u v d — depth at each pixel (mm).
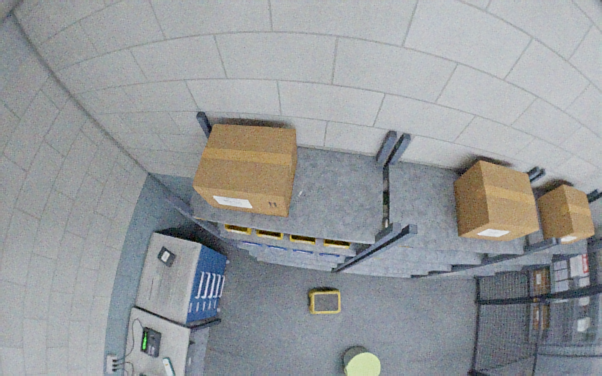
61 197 903
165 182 1936
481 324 2131
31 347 498
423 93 723
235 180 818
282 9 527
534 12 307
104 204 1284
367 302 2449
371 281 2548
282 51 666
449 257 1315
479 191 849
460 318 2302
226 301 2441
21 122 551
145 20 535
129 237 1577
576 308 1320
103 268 1270
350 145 1094
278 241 1369
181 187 1993
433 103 753
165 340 1461
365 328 2325
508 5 335
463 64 567
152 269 1754
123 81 798
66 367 718
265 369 2128
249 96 876
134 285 1626
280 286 2529
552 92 499
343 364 2157
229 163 847
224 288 2503
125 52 650
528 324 2131
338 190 1067
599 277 1087
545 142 725
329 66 700
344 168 1114
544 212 967
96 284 1184
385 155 1059
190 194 2140
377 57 634
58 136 826
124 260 1512
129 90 855
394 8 472
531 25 347
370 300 2457
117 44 608
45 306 705
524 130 717
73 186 993
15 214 571
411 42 556
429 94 720
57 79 715
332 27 565
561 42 327
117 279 1416
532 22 337
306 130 1038
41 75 596
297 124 1007
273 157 857
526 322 2150
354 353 2017
